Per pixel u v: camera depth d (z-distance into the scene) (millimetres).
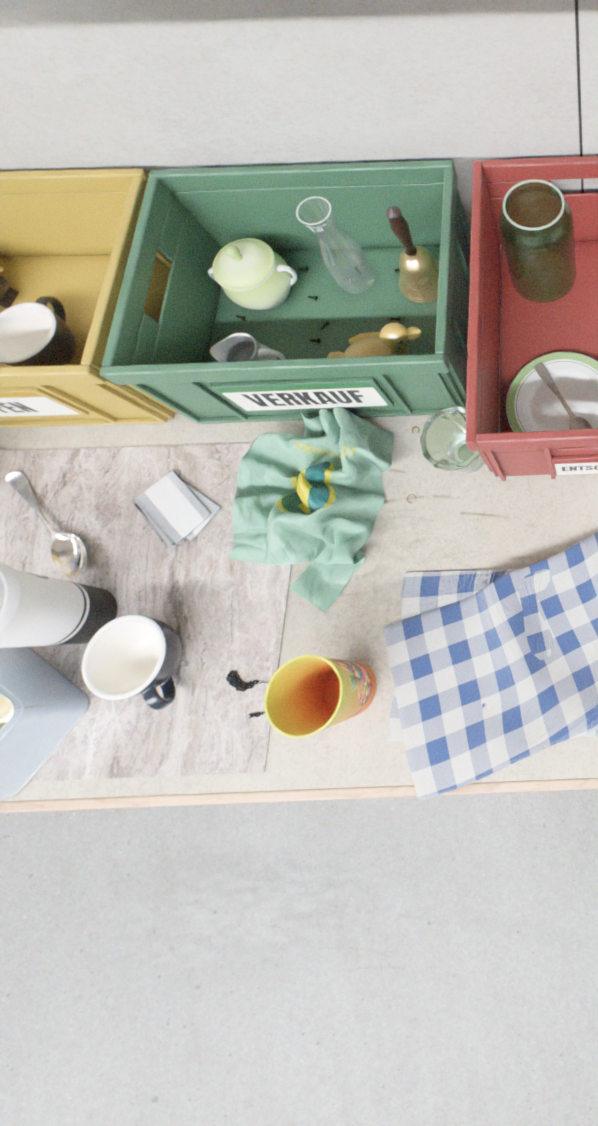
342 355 823
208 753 721
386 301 913
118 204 843
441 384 764
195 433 857
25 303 838
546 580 773
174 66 711
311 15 661
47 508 818
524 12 666
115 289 746
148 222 775
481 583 778
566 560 778
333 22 669
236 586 785
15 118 769
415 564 798
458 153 847
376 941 1390
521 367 877
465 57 713
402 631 764
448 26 677
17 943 1389
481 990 1361
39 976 1369
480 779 715
